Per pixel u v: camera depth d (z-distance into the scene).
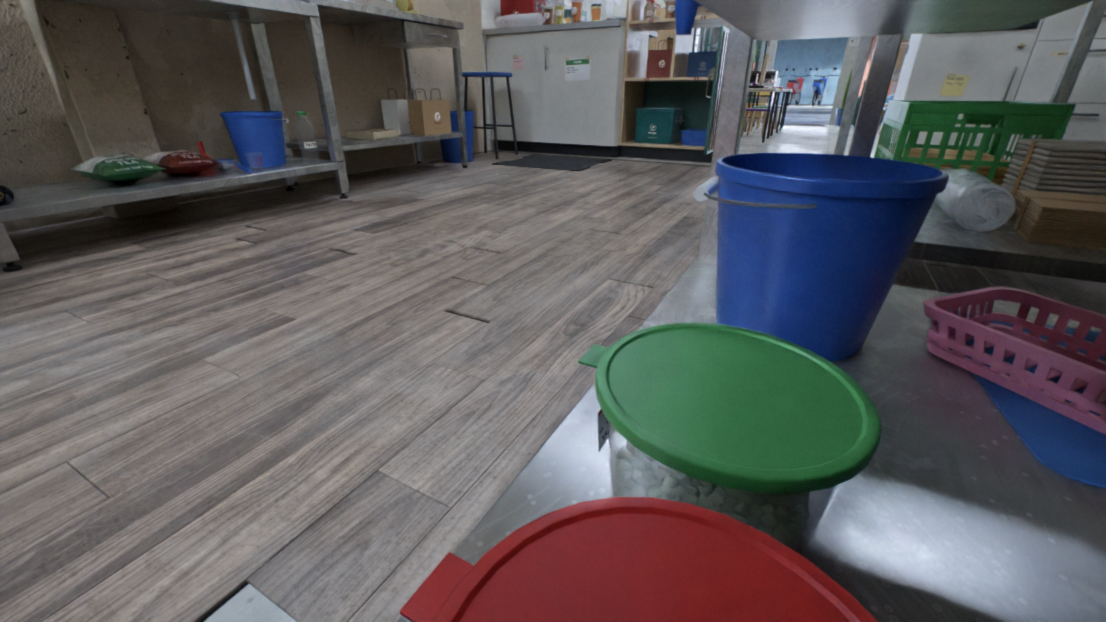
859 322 0.539
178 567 0.503
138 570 0.500
